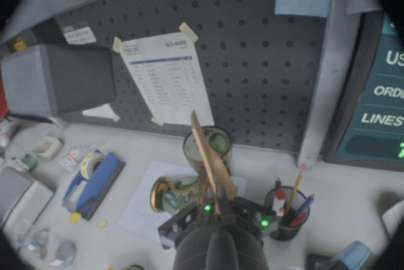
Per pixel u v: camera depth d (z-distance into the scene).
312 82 0.337
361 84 0.229
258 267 0.112
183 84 0.443
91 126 0.827
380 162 0.307
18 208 0.476
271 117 0.430
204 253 0.119
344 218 0.377
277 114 0.418
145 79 0.472
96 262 0.419
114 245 0.442
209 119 0.499
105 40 0.423
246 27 0.308
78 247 0.452
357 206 0.385
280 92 0.376
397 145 0.268
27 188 0.522
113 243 0.446
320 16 0.255
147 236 0.444
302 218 0.285
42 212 0.549
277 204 0.329
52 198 0.581
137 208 0.501
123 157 0.644
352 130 0.283
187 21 0.333
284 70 0.340
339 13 0.223
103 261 0.419
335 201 0.406
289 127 0.433
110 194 0.550
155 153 0.626
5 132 0.888
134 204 0.511
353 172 0.441
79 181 0.539
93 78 0.126
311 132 0.386
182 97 0.475
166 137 0.683
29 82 0.103
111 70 0.140
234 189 0.414
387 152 0.286
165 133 0.625
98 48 0.127
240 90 0.405
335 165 0.465
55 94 0.104
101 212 0.514
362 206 0.382
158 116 0.567
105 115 0.667
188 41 0.360
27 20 0.073
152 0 0.323
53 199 0.577
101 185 0.545
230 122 0.486
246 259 0.114
